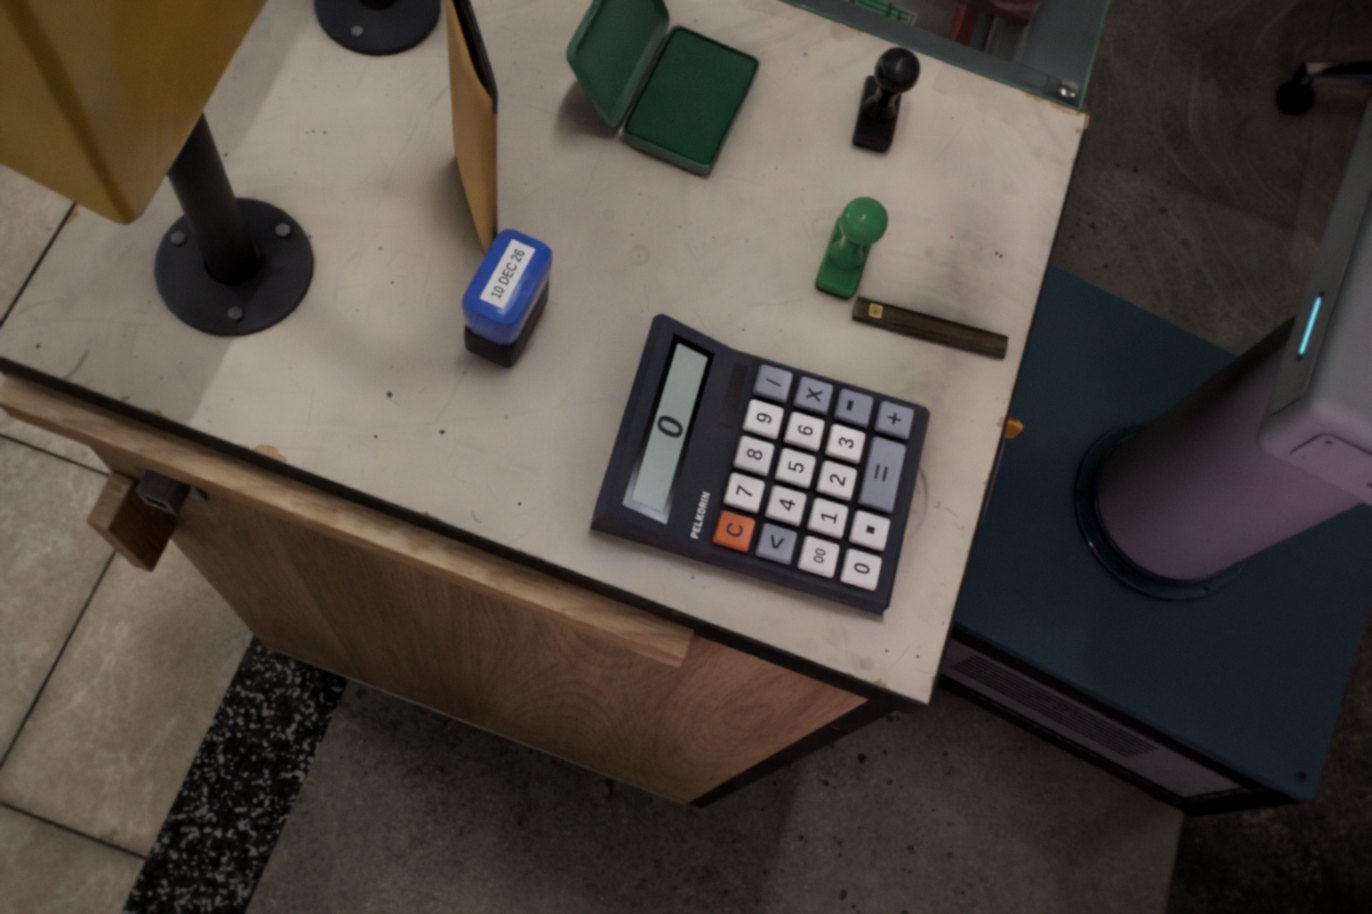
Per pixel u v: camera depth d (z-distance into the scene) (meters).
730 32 0.837
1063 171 0.830
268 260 0.735
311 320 0.735
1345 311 0.818
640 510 0.690
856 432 0.725
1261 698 1.359
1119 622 1.370
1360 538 1.437
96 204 0.505
